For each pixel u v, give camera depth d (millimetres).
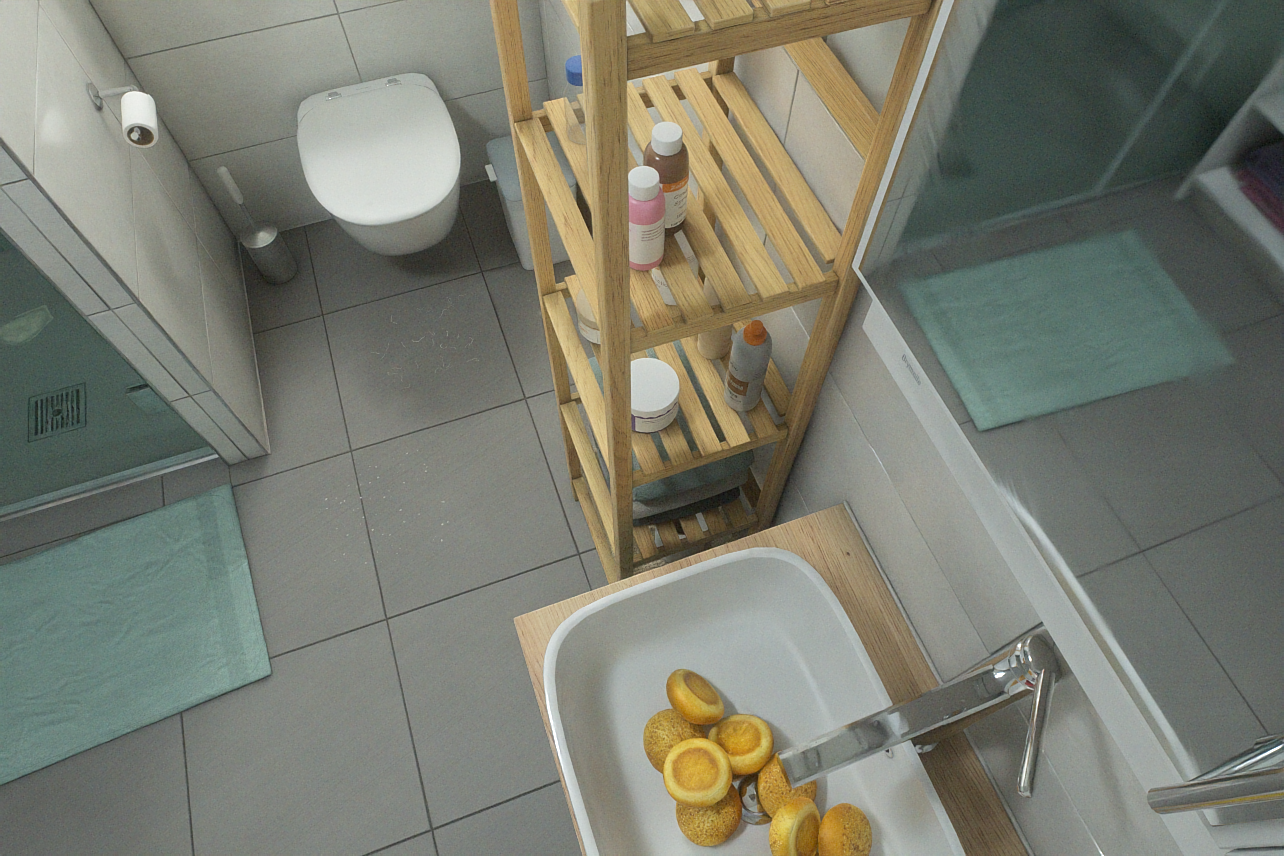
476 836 1580
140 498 1932
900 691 988
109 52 1721
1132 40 302
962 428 496
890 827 886
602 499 1440
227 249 2199
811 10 554
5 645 1745
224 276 2087
